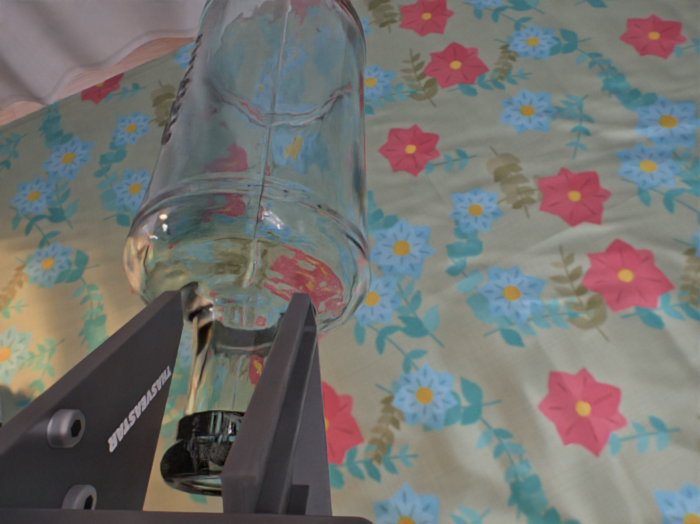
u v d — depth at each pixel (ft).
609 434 0.923
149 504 0.992
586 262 1.068
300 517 0.207
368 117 1.326
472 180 1.196
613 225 1.095
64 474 0.267
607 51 1.299
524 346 1.013
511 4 1.421
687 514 0.855
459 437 0.959
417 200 1.195
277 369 0.296
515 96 1.283
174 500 0.988
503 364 1.004
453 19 1.431
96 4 1.424
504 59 1.340
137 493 0.356
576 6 1.381
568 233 1.102
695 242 1.052
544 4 1.402
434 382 1.009
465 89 1.317
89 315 1.196
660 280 1.029
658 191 1.113
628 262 1.055
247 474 0.207
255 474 0.207
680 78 1.231
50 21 1.393
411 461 0.954
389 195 1.213
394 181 1.228
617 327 1.002
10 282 1.271
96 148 1.425
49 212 1.350
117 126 1.450
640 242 1.069
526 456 0.928
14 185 1.411
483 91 1.305
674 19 1.311
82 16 1.412
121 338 0.338
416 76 1.361
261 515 0.208
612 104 1.228
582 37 1.332
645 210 1.099
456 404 0.985
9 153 1.468
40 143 1.467
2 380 1.157
